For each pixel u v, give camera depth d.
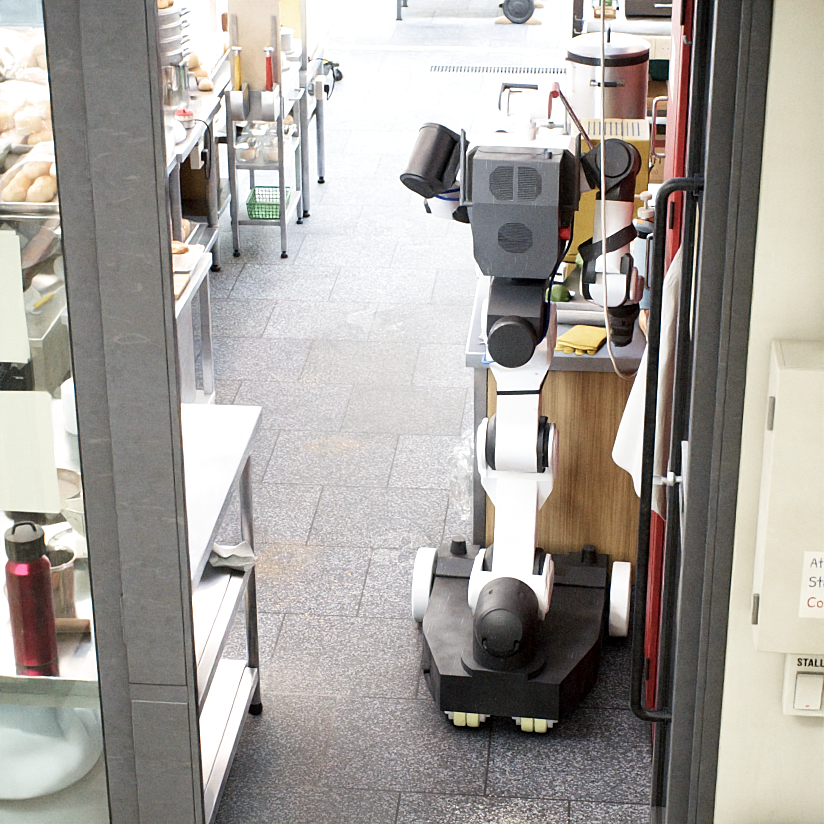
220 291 7.598
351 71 10.771
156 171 2.847
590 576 5.077
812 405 2.738
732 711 3.099
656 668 4.636
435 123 4.486
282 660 5.078
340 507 5.885
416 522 5.792
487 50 11.195
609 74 5.888
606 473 5.124
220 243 8.121
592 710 4.852
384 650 5.121
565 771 4.612
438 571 5.130
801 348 2.794
